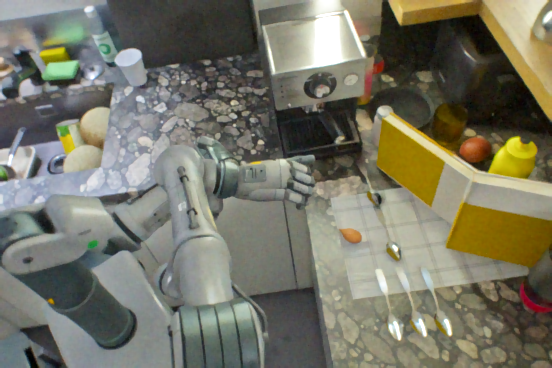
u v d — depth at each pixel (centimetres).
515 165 89.2
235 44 145.9
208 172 73.9
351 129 116.6
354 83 100.2
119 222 86.5
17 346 69.1
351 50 98.1
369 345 88.6
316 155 116.3
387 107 111.4
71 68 146.4
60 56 150.1
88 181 122.4
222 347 43.3
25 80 139.7
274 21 107.0
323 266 99.8
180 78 144.4
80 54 154.6
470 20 117.8
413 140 96.2
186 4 136.4
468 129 118.7
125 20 138.1
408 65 136.2
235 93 137.2
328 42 100.6
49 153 162.2
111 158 126.6
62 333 71.4
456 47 112.2
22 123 157.1
